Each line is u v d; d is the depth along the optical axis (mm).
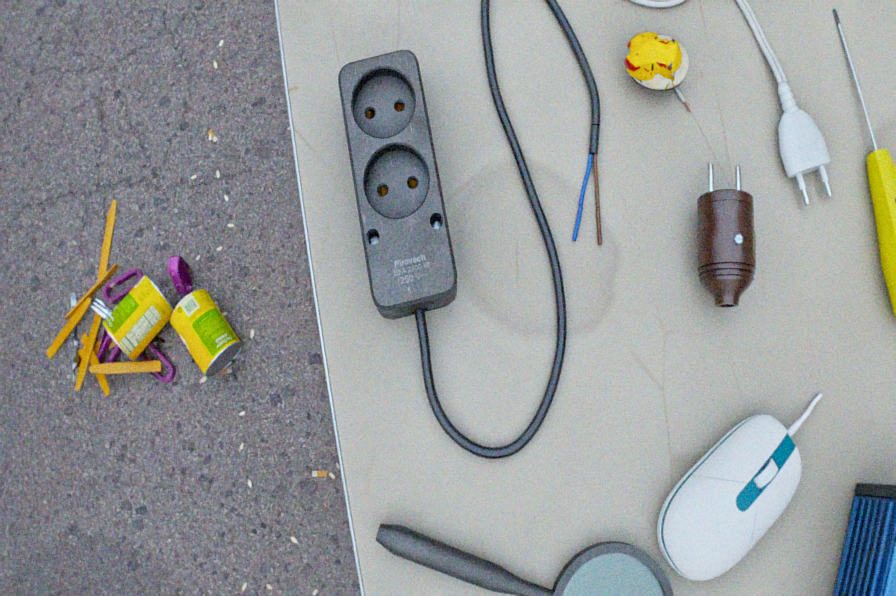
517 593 403
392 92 439
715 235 414
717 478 393
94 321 1187
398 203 427
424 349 424
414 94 428
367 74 432
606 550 406
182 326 1117
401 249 412
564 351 431
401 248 413
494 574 402
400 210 426
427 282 409
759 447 398
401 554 405
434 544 406
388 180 430
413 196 428
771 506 391
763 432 403
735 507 387
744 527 386
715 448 413
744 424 411
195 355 1117
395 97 438
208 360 1105
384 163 431
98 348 1180
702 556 387
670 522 397
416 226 414
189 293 1188
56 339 1181
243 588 1116
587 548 411
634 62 438
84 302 1178
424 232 414
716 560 386
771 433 403
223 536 1130
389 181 429
